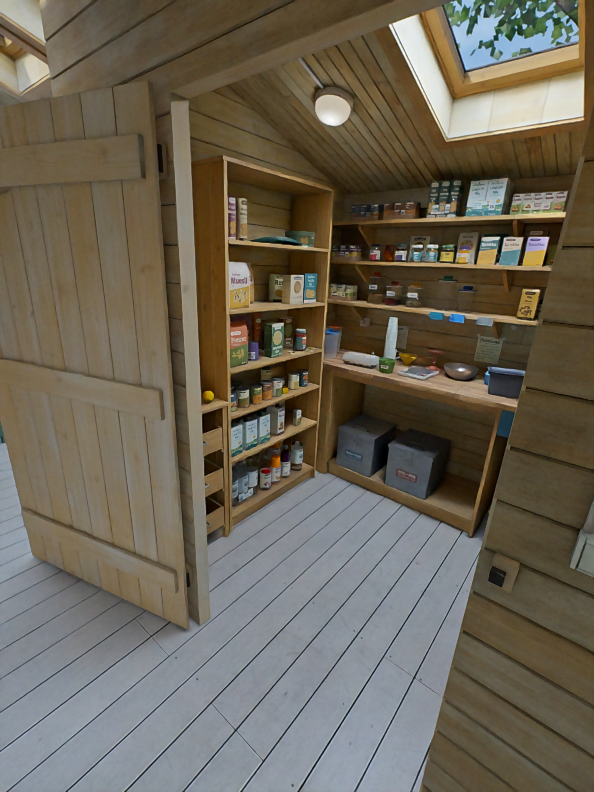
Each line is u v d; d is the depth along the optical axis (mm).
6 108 1246
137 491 1551
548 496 687
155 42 1046
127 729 1338
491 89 1817
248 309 1997
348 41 1526
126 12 1091
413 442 2572
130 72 1141
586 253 576
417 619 1804
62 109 1160
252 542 2256
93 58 1240
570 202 574
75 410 1559
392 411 3089
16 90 2443
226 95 1955
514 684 814
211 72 947
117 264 1250
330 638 1694
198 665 1559
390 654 1635
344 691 1486
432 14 1519
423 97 1719
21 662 1543
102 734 1321
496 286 2412
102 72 1227
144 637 1665
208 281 1915
